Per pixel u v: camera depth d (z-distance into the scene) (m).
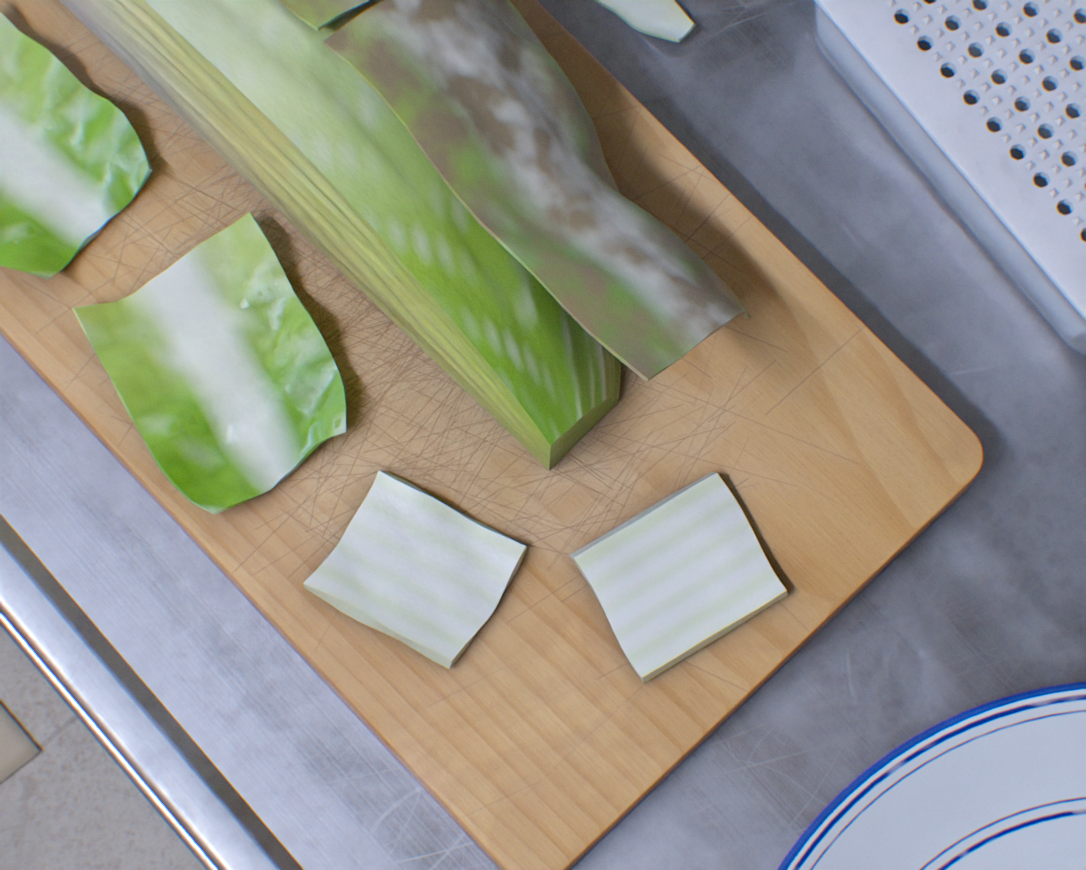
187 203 0.929
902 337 0.947
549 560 0.899
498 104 0.858
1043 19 0.919
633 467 0.908
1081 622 0.922
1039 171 0.907
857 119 0.968
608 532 0.897
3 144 0.927
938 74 0.916
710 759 0.908
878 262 0.954
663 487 0.906
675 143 0.938
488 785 0.880
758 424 0.912
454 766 0.881
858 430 0.912
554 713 0.886
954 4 0.922
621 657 0.891
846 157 0.964
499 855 0.874
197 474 0.898
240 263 0.915
